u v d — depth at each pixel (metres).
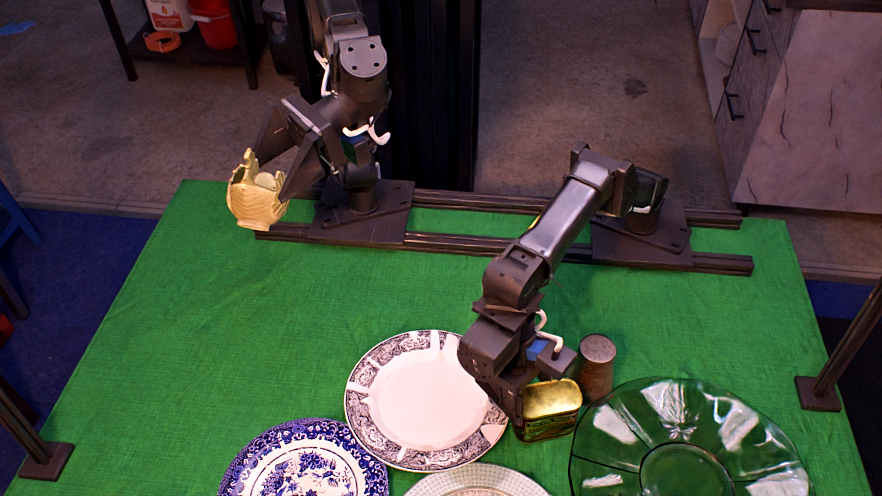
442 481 1.053
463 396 1.170
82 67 3.338
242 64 3.109
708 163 2.818
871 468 1.911
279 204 0.963
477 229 1.456
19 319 2.290
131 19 3.654
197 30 3.292
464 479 1.056
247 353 1.244
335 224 1.404
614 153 2.866
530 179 2.757
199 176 2.782
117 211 2.642
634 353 1.239
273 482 1.071
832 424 1.140
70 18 3.665
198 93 3.182
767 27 2.288
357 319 1.295
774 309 1.305
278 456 1.095
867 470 1.907
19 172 2.806
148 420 1.153
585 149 1.017
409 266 1.385
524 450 1.112
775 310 1.303
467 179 2.394
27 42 3.500
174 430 1.140
